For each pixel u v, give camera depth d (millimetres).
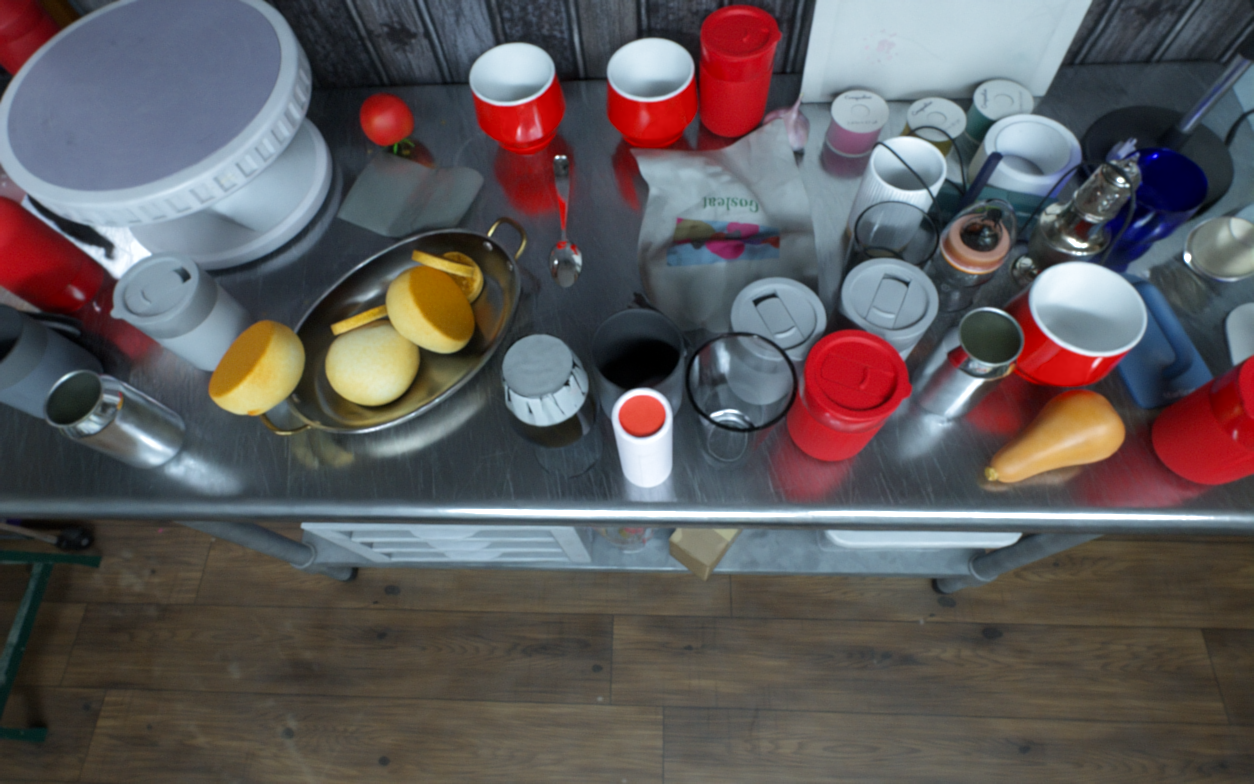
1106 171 591
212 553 1584
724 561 1287
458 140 866
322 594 1529
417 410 669
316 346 738
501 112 765
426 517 674
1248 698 1332
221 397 624
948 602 1439
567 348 530
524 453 685
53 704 1468
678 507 654
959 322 594
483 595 1506
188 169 655
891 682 1383
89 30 748
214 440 713
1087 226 630
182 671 1479
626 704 1397
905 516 639
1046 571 1453
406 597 1514
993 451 656
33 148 678
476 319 753
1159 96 824
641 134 783
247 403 625
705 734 1366
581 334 738
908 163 710
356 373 678
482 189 830
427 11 831
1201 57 859
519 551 1209
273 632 1501
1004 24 764
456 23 844
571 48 874
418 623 1490
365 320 696
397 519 678
